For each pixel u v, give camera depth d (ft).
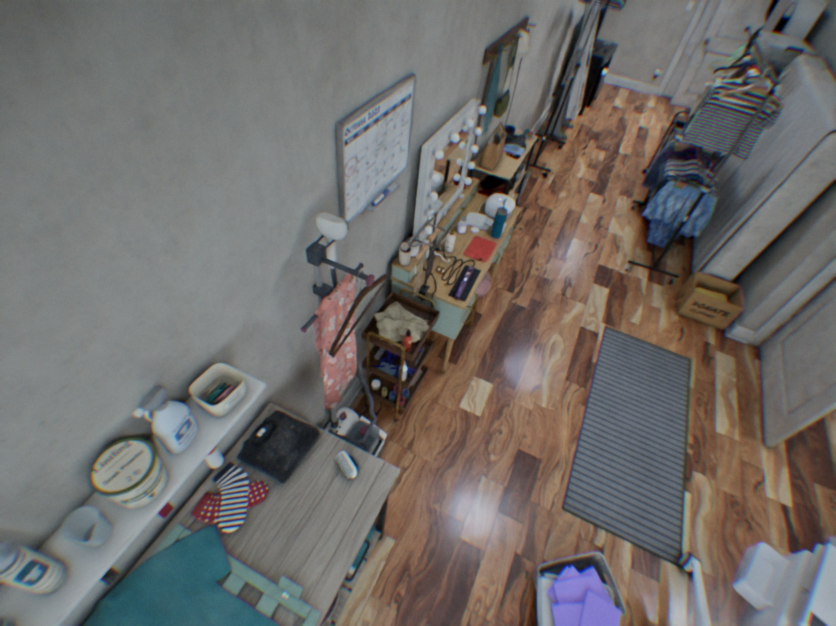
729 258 11.788
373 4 4.650
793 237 10.660
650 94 23.564
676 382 10.540
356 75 4.873
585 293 12.354
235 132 3.587
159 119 2.936
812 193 10.022
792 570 5.553
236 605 4.312
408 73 6.010
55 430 3.126
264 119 3.833
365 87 5.141
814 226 9.966
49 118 2.356
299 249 5.189
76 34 2.321
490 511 8.077
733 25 19.928
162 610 4.210
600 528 8.076
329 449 5.525
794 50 13.426
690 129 11.310
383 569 7.271
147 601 4.244
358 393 9.451
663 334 11.589
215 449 4.732
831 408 8.244
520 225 14.233
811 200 10.118
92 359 3.179
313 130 4.541
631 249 13.979
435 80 6.961
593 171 17.170
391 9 5.005
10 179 2.302
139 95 2.751
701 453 9.334
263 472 5.226
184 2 2.785
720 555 7.975
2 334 2.558
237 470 5.190
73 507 3.551
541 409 9.656
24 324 2.650
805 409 8.826
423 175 7.412
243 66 3.403
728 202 12.856
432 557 7.467
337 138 4.977
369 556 7.379
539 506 8.231
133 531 3.524
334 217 4.924
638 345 11.220
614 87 23.715
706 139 11.292
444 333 8.877
